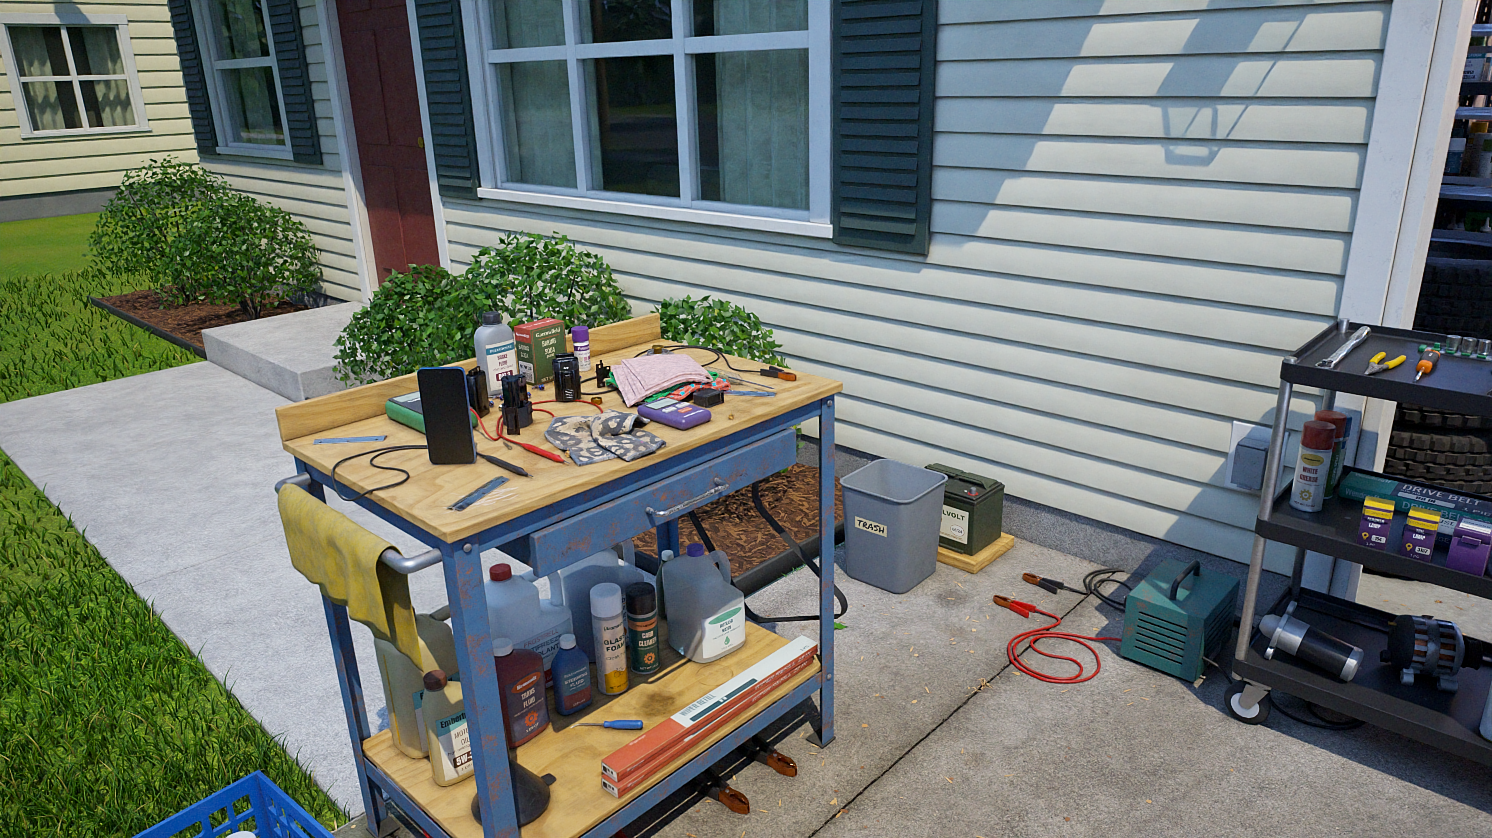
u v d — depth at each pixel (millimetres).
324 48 5447
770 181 3769
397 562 1362
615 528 1568
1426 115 2113
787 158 3658
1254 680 2165
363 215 5752
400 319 4225
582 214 4247
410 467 1558
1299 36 2235
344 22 5364
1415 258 2215
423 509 1404
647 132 9039
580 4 4007
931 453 3285
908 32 2889
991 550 2991
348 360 4310
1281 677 2120
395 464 1572
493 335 1854
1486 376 1905
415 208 5339
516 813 1683
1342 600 2410
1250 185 2399
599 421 1633
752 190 3785
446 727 1747
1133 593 2432
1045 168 2743
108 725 2320
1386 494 2145
